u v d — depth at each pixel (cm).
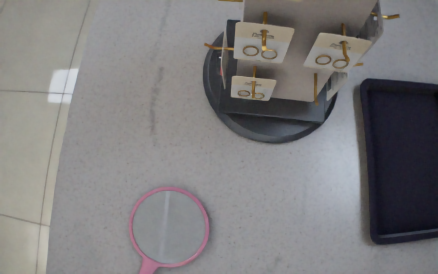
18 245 138.1
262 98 44.9
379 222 49.3
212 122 53.9
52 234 50.1
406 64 55.9
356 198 50.6
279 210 50.5
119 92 55.4
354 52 30.9
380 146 52.1
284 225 50.0
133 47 57.3
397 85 52.8
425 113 53.3
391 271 47.5
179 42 57.3
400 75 55.4
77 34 162.6
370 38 31.6
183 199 50.2
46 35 163.4
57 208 51.1
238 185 51.5
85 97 55.4
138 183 51.9
